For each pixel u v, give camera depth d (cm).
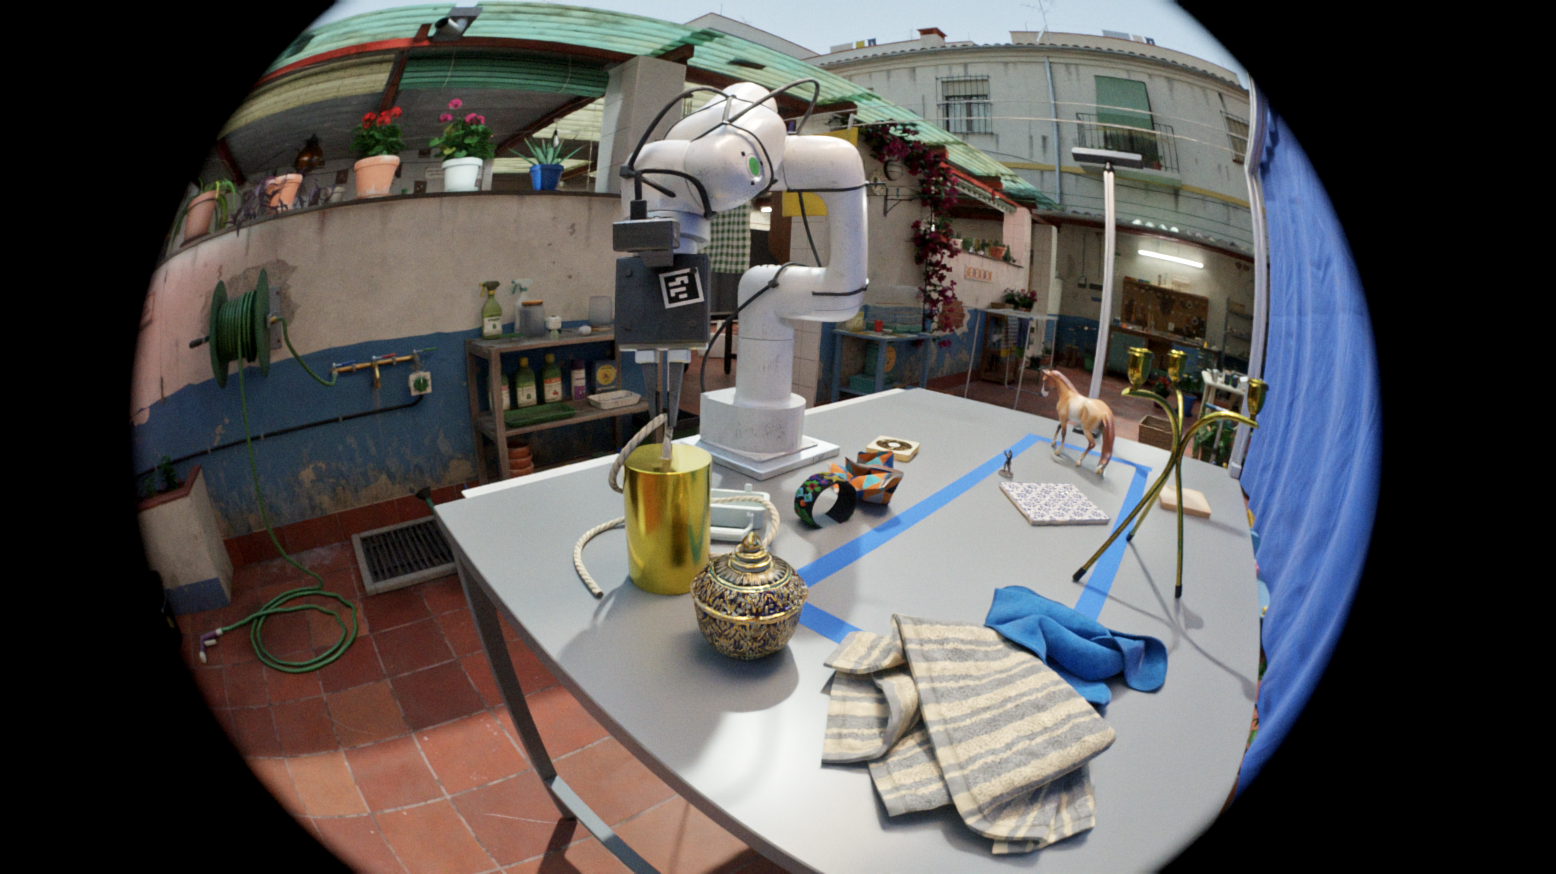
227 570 121.7
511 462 209.4
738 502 62.3
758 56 255.5
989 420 108.4
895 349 397.9
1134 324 703.9
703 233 43.5
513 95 292.0
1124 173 615.8
